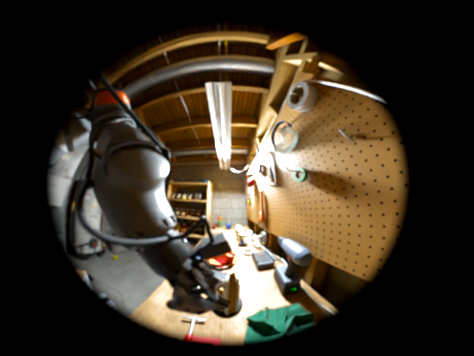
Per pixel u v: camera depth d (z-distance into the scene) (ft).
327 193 0.517
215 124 1.940
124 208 0.189
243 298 0.380
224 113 1.619
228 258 1.117
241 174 5.349
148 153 0.280
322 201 0.565
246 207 4.325
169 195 4.072
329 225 0.433
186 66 0.652
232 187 5.059
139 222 0.206
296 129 0.837
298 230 0.821
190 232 0.281
